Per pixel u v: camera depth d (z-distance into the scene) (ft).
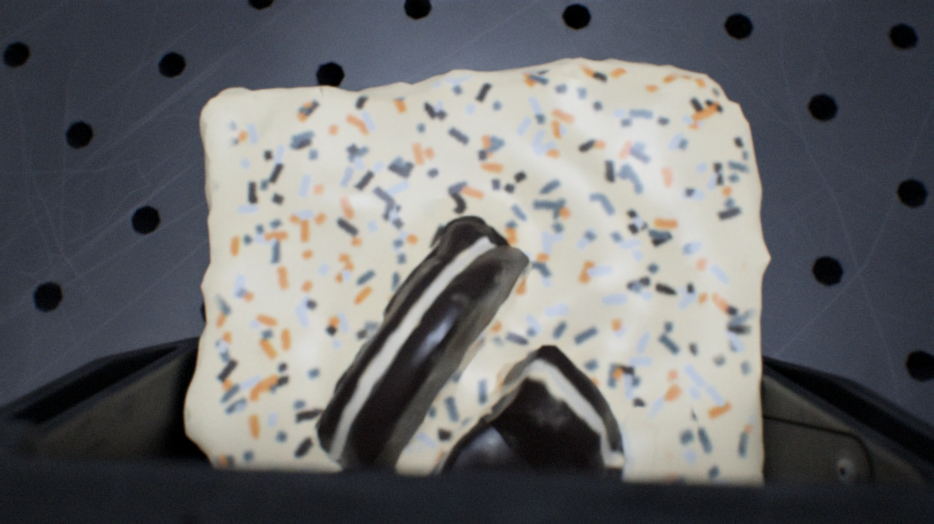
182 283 0.412
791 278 0.404
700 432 0.253
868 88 0.426
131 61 0.441
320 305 0.277
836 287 0.402
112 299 0.411
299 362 0.267
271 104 0.292
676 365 0.262
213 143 0.288
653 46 0.434
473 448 0.240
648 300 0.262
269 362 0.269
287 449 0.252
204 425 0.261
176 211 0.420
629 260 0.264
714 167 0.275
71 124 0.434
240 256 0.279
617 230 0.269
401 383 0.223
